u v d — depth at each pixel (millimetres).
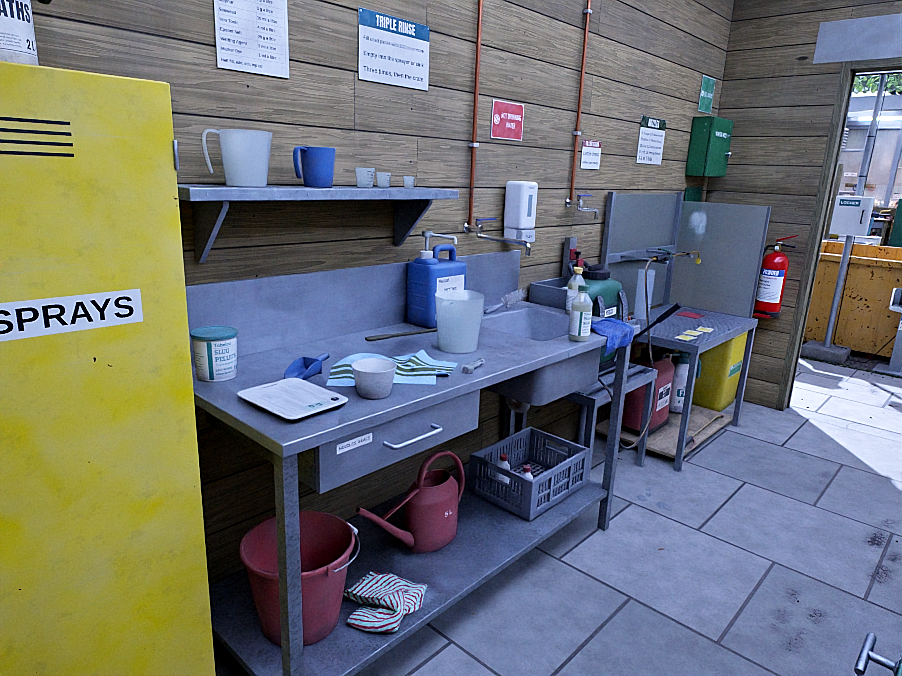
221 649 1832
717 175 3773
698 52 3524
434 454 2039
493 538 2125
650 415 3003
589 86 2785
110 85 989
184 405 1196
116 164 1019
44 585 1075
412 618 1731
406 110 2030
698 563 2337
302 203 1814
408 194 1843
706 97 3719
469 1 2135
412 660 1820
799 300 3766
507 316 2447
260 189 1487
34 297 973
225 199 1428
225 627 1669
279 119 1704
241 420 1316
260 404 1360
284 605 1347
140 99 1025
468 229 2350
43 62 1285
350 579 1884
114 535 1148
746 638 1962
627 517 2634
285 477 1257
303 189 1575
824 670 1845
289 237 1806
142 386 1128
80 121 969
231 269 1692
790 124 3642
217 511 1820
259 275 1759
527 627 1971
